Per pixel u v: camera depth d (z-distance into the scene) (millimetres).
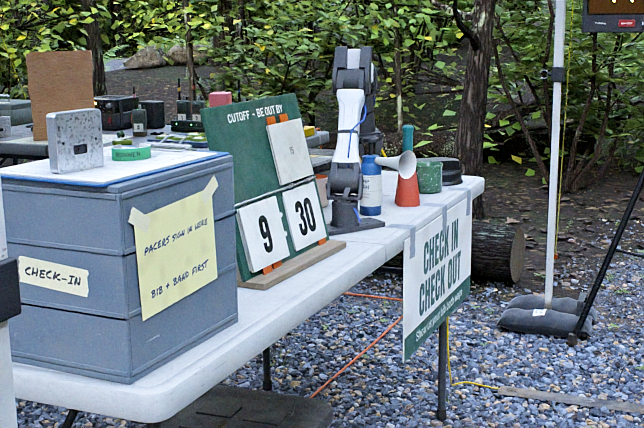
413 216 2363
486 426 2873
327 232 2074
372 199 2361
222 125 1778
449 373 3083
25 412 3016
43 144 3741
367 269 1992
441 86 8773
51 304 1350
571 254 4819
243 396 2347
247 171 1829
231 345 1471
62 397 1348
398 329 3766
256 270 1784
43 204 1320
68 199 1298
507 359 3424
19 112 4393
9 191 1344
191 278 1433
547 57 5906
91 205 1282
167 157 1464
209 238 1470
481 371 3286
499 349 3505
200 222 1442
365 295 4159
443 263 2514
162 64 12622
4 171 1354
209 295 1489
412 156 2304
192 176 1412
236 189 1786
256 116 1889
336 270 1884
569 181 6237
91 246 1297
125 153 1429
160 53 12642
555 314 3632
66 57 3800
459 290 2691
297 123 2013
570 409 2969
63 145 1319
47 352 1376
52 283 1343
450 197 2593
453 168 2794
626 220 3443
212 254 1482
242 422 2204
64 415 2990
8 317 870
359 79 2274
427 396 3103
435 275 2453
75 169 1342
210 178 1463
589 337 3639
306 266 1896
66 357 1361
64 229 1313
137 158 1438
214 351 1445
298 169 1987
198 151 1539
